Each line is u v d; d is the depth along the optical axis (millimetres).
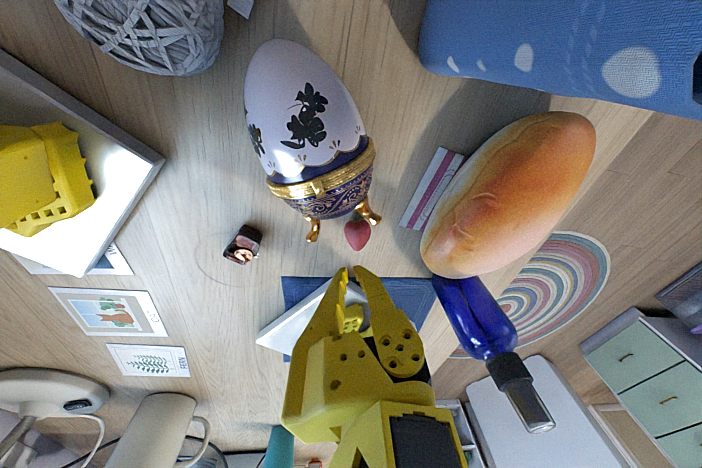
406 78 154
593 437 1684
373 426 75
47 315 249
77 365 307
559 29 52
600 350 1929
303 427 98
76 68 136
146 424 335
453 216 175
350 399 90
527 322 1813
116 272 224
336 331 134
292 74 100
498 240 168
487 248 173
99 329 268
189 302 258
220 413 441
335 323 135
